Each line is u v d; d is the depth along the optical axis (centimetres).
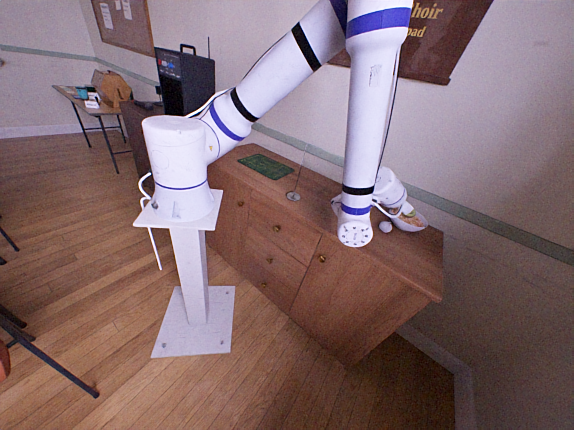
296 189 102.5
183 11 145.7
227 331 117.0
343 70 97.6
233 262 144.1
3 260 124.7
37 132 262.8
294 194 95.8
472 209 87.6
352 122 45.5
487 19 66.4
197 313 109.2
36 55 234.9
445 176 89.0
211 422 88.0
